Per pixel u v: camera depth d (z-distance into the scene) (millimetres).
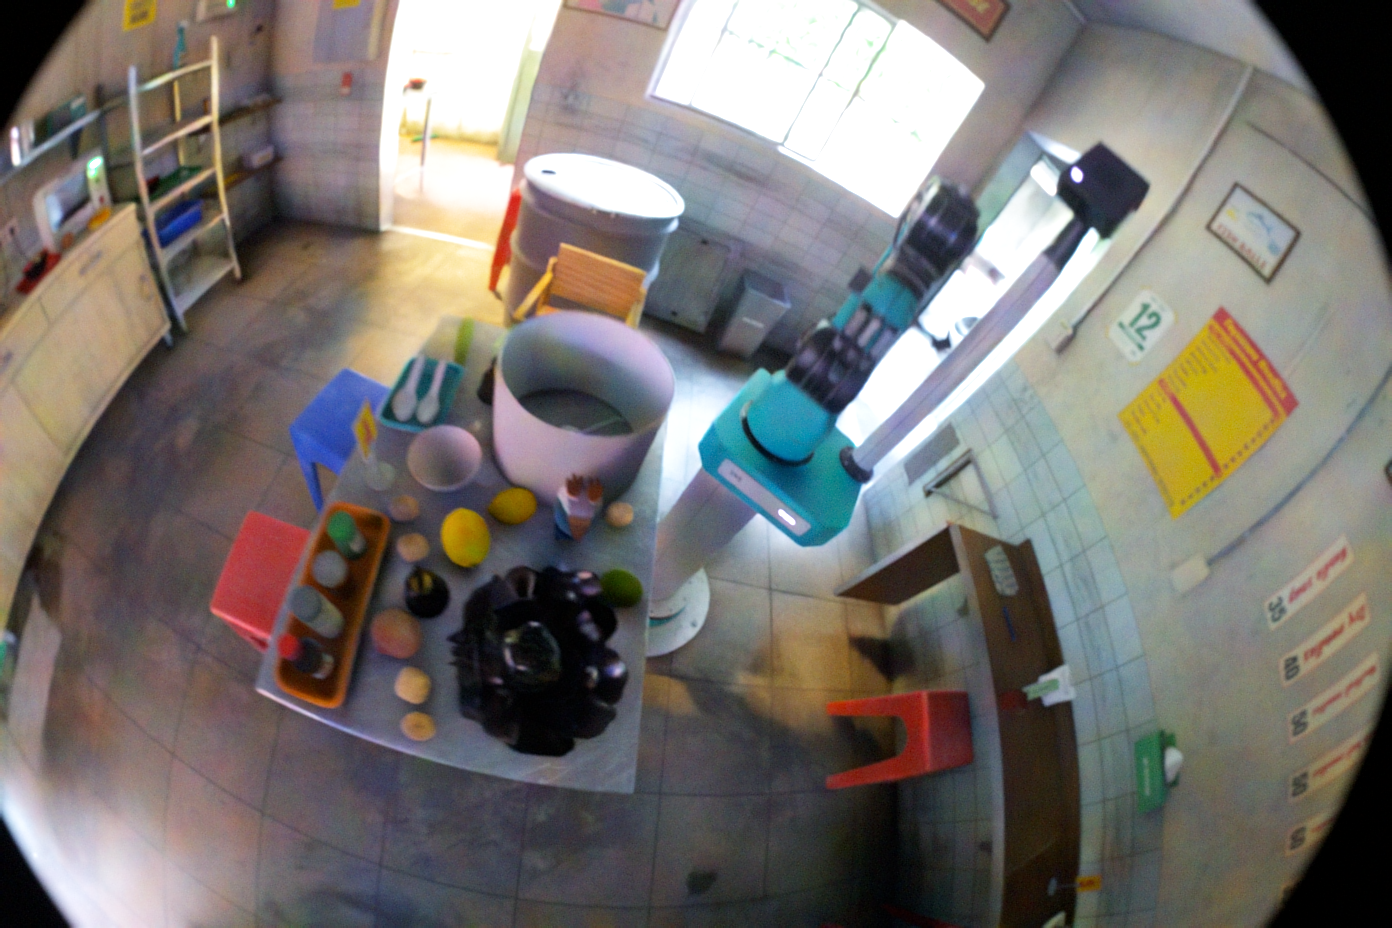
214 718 653
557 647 537
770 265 2284
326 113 1392
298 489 1179
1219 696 335
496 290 2129
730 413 772
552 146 1785
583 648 565
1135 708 590
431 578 547
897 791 1308
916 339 4172
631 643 662
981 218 1709
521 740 501
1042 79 995
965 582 1030
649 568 750
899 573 1434
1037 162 1386
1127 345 857
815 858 1077
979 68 1106
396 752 900
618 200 1358
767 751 1287
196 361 1175
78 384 528
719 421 749
